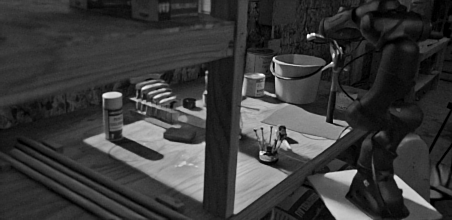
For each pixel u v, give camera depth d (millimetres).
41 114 1671
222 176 1090
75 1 970
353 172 1534
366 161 1312
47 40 604
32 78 591
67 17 815
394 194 1281
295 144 1626
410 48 1151
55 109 1717
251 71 2476
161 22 848
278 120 1858
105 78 694
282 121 1850
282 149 1573
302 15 3321
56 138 1511
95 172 1258
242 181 1320
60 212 1092
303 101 2094
